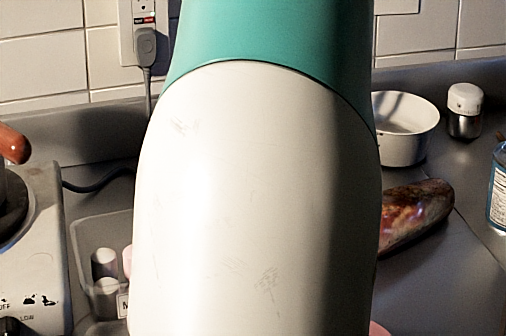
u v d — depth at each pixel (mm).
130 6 1048
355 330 281
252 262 263
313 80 282
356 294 281
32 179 931
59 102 1104
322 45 289
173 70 305
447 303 848
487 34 1262
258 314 262
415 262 915
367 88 307
